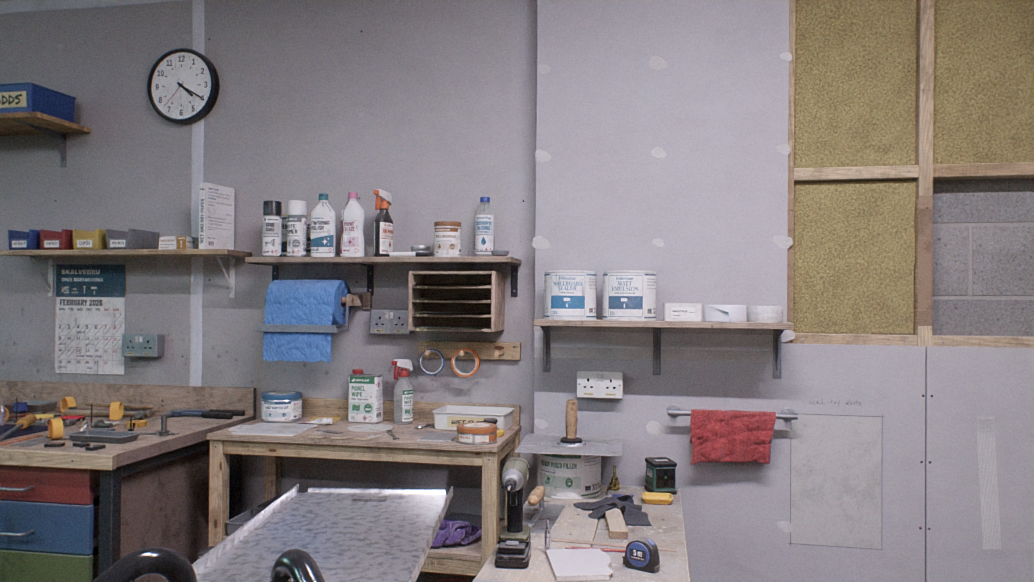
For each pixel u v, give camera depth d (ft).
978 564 7.482
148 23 9.522
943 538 7.542
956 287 7.779
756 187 7.894
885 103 7.753
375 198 8.949
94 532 7.076
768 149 7.874
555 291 7.689
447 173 8.787
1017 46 7.540
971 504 7.497
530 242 8.600
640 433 8.099
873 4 7.777
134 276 9.538
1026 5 7.518
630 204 8.135
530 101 8.610
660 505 7.241
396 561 4.006
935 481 7.558
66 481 6.989
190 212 9.399
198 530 8.473
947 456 7.539
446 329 8.217
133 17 9.562
